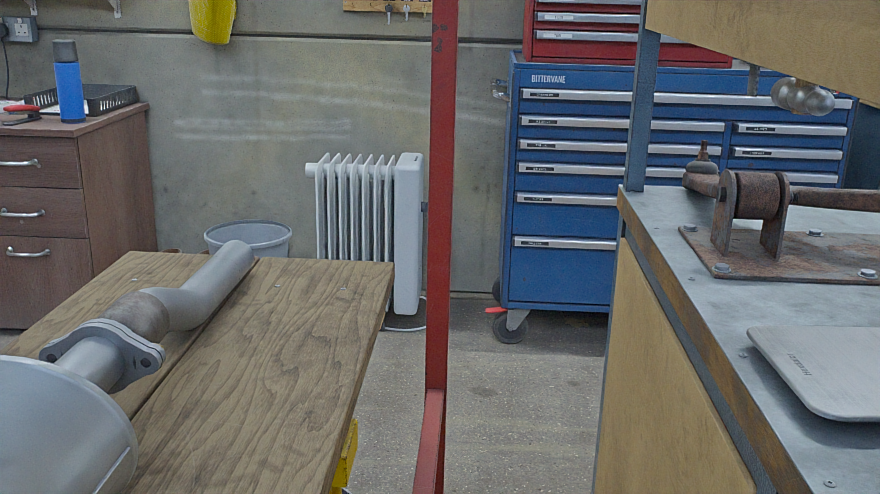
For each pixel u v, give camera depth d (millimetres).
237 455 782
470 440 2234
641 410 1124
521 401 2447
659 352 1030
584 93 2453
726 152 2521
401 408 2389
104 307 1114
